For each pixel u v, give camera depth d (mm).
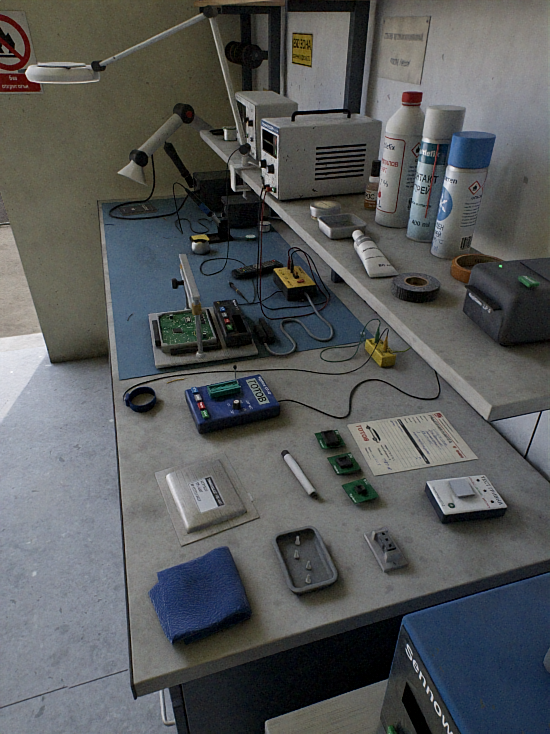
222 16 2206
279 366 1244
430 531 842
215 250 1875
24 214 2386
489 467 964
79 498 2019
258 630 704
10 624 1605
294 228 1103
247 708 814
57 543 1847
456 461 975
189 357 1244
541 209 879
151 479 934
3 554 1812
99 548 1829
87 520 1931
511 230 952
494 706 409
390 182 1015
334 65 1539
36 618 1620
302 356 1282
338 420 1075
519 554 808
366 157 1214
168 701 1425
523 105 884
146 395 1145
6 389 2616
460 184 847
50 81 1416
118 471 952
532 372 620
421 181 937
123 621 1609
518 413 584
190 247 1898
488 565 791
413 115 955
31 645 1552
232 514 858
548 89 832
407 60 1180
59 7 2040
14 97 2147
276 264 1712
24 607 1650
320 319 1439
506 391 588
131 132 2334
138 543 820
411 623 463
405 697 486
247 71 2265
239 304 1508
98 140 2313
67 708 1414
